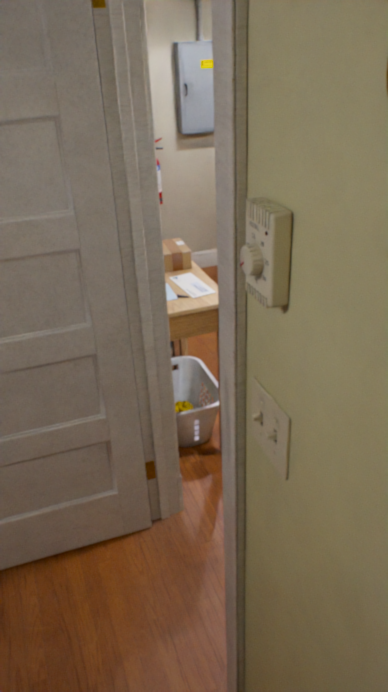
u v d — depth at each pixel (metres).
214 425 2.768
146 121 1.515
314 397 0.674
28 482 1.922
